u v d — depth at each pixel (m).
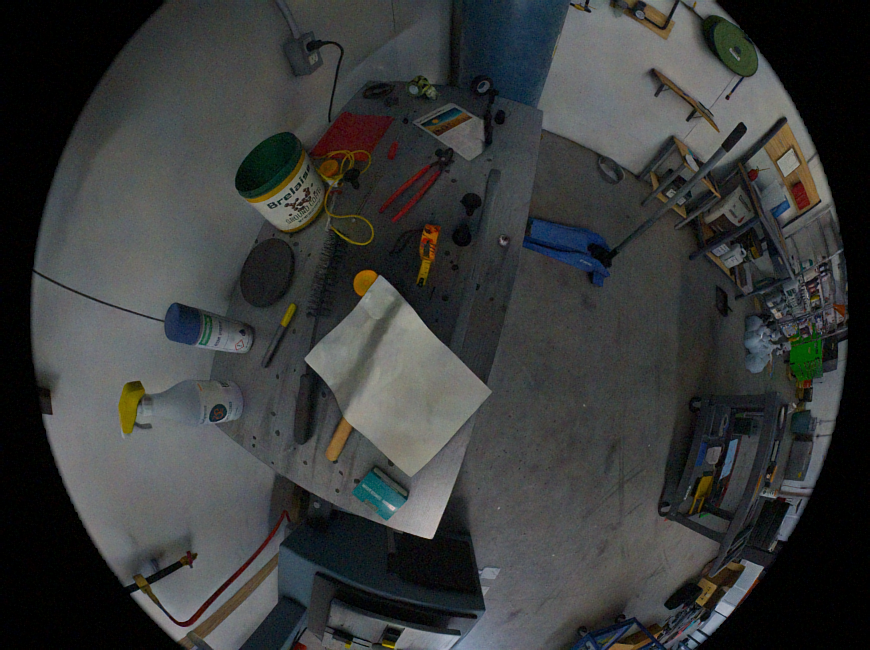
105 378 0.133
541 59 0.726
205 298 0.398
